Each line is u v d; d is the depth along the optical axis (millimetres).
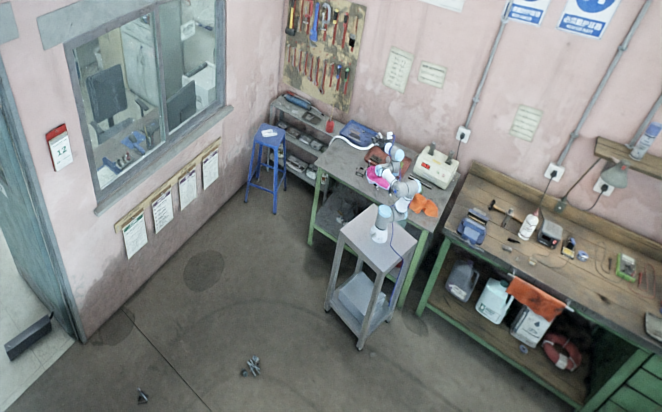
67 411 2911
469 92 3101
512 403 2940
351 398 2966
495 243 2783
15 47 2069
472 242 2706
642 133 2529
